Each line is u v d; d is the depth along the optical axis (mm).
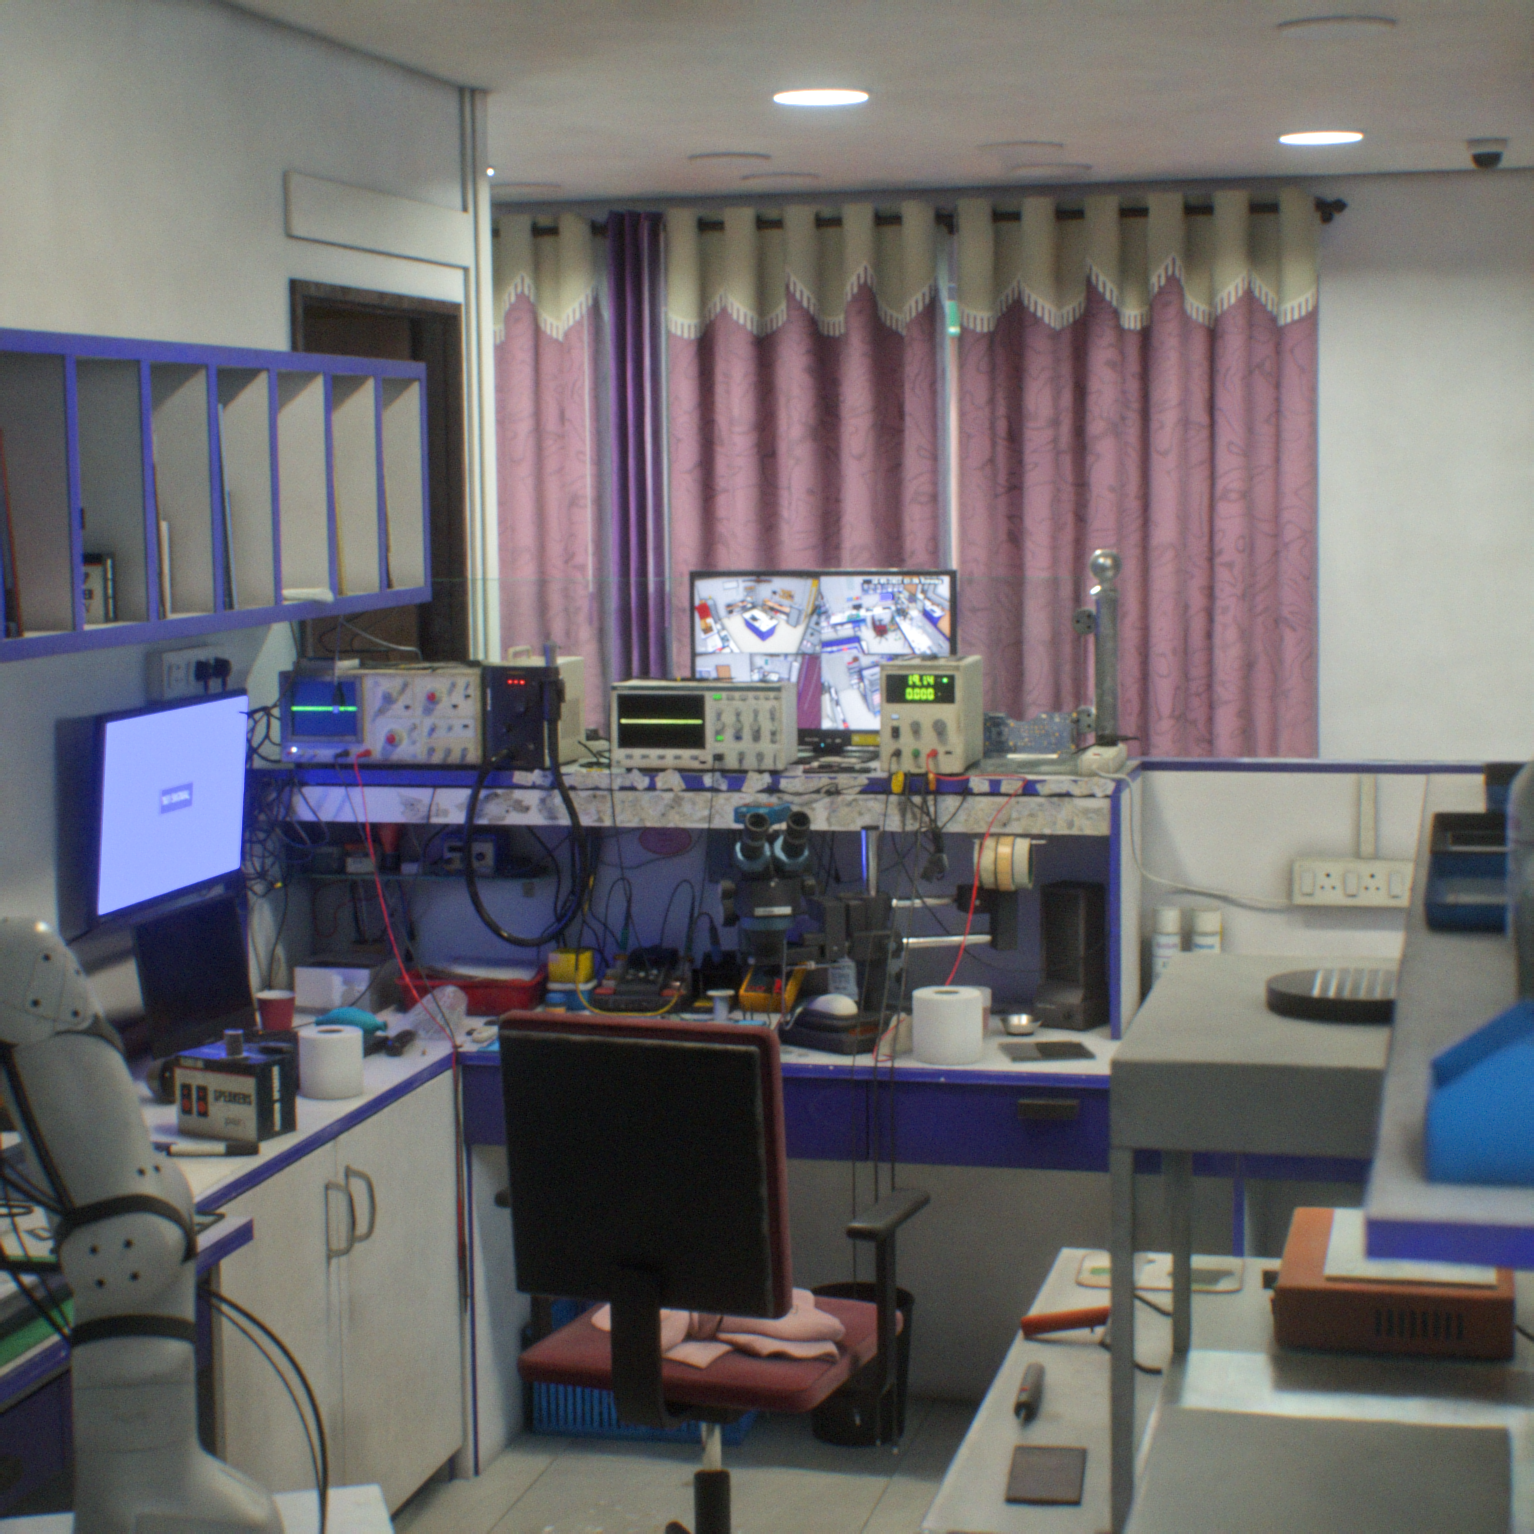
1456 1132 1443
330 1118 4501
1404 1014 1887
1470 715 8999
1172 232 8876
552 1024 4051
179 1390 2654
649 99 6843
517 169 8444
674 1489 5034
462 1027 5212
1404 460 8965
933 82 6599
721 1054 3931
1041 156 8266
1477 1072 1438
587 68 6289
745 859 4808
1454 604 8975
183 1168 4191
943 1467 5124
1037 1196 5416
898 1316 4393
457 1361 5049
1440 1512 1750
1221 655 8980
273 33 5554
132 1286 2550
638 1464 5161
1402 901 5171
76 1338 2660
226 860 5213
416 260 6317
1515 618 8937
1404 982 2000
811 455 9218
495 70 6302
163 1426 2643
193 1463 2669
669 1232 4017
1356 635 9054
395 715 5262
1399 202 8888
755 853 4797
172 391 4591
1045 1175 5408
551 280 9442
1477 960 2082
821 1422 5256
